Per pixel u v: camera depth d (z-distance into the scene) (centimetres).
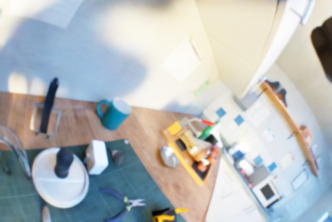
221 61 71.9
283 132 140.5
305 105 117.4
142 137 53.1
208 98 161.6
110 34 29.1
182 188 45.6
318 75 62.3
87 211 17.3
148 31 36.0
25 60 15.4
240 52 41.2
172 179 46.0
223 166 140.9
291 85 133.1
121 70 43.1
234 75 71.7
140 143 49.2
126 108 44.7
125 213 22.3
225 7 24.3
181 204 37.9
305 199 85.0
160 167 46.8
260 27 20.0
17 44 10.6
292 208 98.8
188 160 63.3
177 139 67.9
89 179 23.6
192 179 55.5
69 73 29.4
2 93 12.2
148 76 55.7
